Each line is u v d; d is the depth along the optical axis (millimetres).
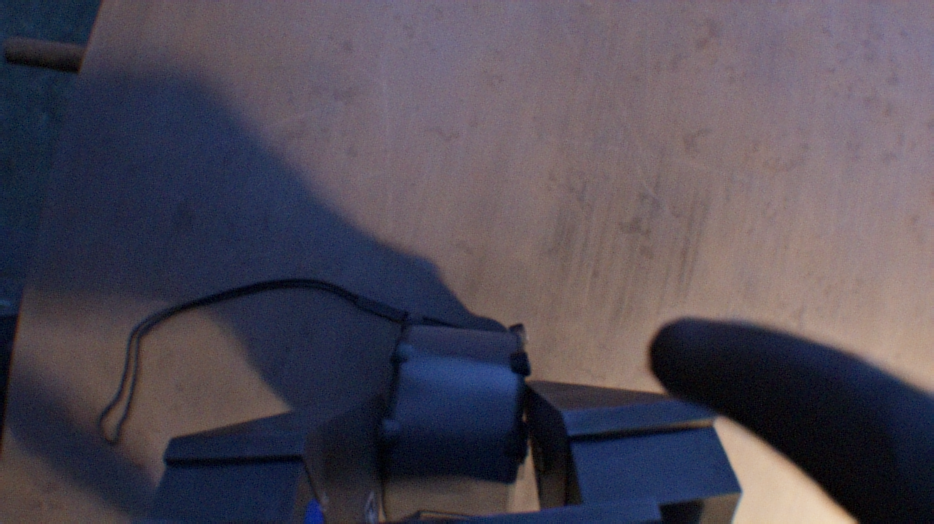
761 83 234
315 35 238
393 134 237
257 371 236
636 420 100
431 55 237
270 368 236
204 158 238
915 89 232
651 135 234
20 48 516
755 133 233
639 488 91
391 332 235
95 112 240
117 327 238
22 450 238
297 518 94
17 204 1111
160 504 93
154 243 238
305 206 237
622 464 95
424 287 235
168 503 94
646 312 233
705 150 233
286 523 87
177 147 239
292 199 237
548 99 235
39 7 1121
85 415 237
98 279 238
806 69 233
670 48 235
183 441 102
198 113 239
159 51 240
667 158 234
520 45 236
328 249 236
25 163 1113
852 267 231
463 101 236
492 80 236
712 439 97
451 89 236
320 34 238
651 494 90
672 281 233
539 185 235
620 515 83
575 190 234
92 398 237
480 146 236
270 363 236
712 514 91
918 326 229
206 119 239
